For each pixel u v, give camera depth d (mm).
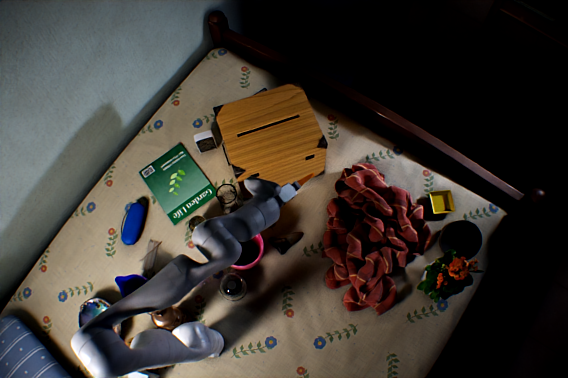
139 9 1478
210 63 1875
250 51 1888
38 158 1427
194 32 1852
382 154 1693
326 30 2169
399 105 2361
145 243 1592
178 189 1660
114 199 1660
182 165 1696
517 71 2430
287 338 1462
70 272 1557
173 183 1669
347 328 1467
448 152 1641
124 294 1420
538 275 1995
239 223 942
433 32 2542
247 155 1430
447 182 1643
